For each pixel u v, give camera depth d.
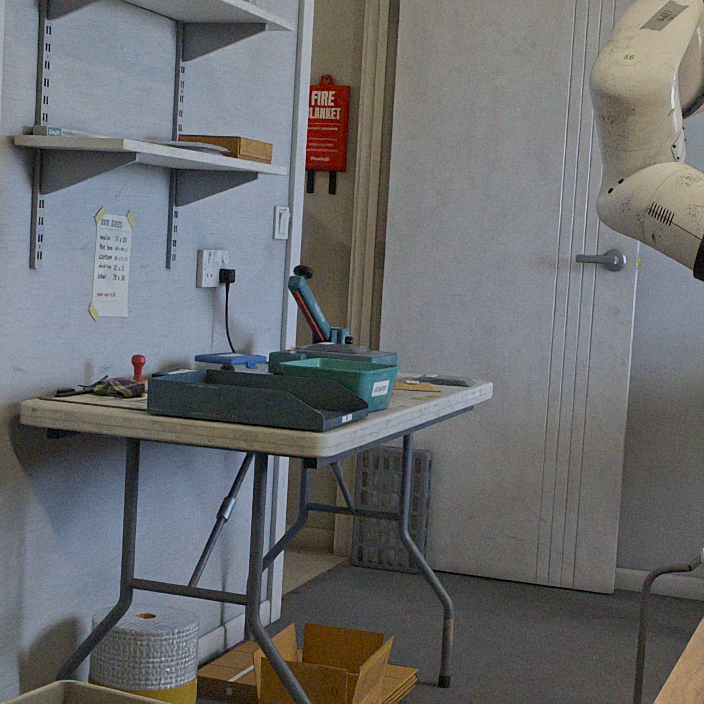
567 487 4.479
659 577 4.513
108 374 2.966
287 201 3.822
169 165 3.021
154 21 3.030
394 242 4.621
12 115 2.554
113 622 2.683
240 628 3.724
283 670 2.570
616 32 1.422
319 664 3.103
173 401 2.477
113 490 3.028
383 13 4.621
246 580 3.768
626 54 1.378
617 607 4.319
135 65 2.967
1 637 2.660
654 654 3.833
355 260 4.714
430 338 4.599
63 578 2.860
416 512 4.575
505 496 4.546
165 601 3.313
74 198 2.779
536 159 4.451
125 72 2.930
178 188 3.162
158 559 3.260
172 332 3.233
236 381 2.706
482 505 4.573
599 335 4.416
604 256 4.334
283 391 2.411
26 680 2.757
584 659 3.747
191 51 3.133
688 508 4.482
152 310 3.131
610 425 4.421
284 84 3.736
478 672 3.579
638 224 1.345
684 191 1.309
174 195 3.159
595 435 4.438
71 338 2.812
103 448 2.972
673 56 1.373
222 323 3.488
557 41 4.408
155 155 2.633
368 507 4.626
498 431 4.541
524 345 4.497
